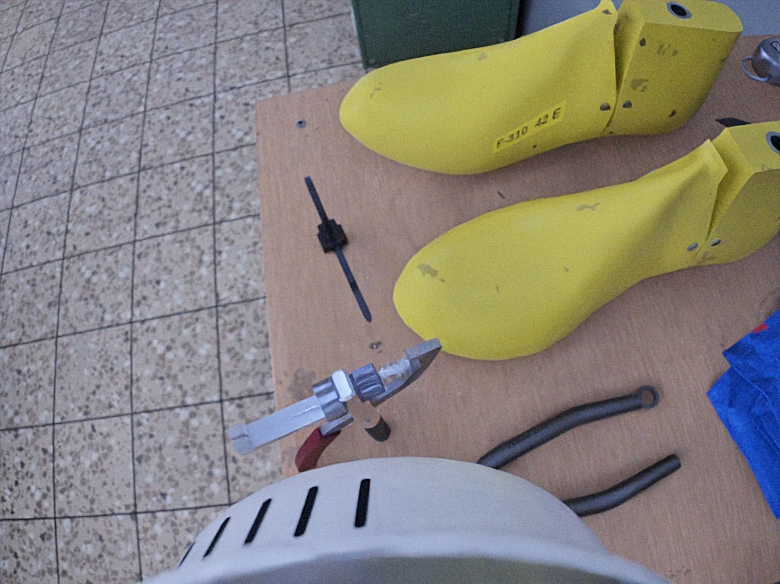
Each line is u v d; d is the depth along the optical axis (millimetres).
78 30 1902
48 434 1288
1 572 1155
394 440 338
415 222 394
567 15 1122
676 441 319
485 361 351
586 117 356
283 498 75
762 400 304
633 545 299
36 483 1241
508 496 73
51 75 1815
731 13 308
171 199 1520
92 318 1402
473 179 403
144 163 1584
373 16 1303
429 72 363
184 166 1560
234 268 1414
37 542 1182
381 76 371
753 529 291
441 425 339
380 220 397
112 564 1152
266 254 396
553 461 324
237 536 68
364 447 338
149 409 1291
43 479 1244
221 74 1691
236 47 1734
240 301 1377
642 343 345
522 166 404
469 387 346
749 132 262
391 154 374
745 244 310
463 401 343
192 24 1812
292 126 439
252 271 1405
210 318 1367
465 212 393
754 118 404
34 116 1739
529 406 338
